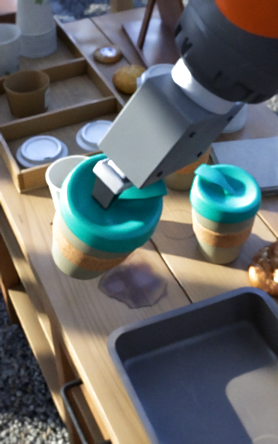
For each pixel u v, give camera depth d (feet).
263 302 2.702
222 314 2.745
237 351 2.717
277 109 8.926
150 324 2.608
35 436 5.525
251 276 2.973
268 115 3.919
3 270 5.808
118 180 1.794
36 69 4.027
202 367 2.662
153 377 2.629
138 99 1.699
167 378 2.625
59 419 5.637
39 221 3.269
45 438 5.510
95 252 1.962
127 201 1.978
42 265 3.064
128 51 4.438
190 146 1.826
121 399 2.569
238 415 2.506
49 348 5.518
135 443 2.434
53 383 5.277
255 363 2.675
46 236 3.197
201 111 1.715
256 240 3.185
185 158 1.905
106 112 3.851
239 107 1.906
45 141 3.620
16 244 4.991
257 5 1.462
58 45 4.460
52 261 3.082
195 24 1.589
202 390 2.586
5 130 3.635
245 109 3.760
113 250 1.927
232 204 2.818
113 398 2.572
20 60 4.321
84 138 3.623
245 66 1.567
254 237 3.199
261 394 2.571
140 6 11.064
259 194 2.860
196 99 1.718
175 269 3.052
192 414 2.510
